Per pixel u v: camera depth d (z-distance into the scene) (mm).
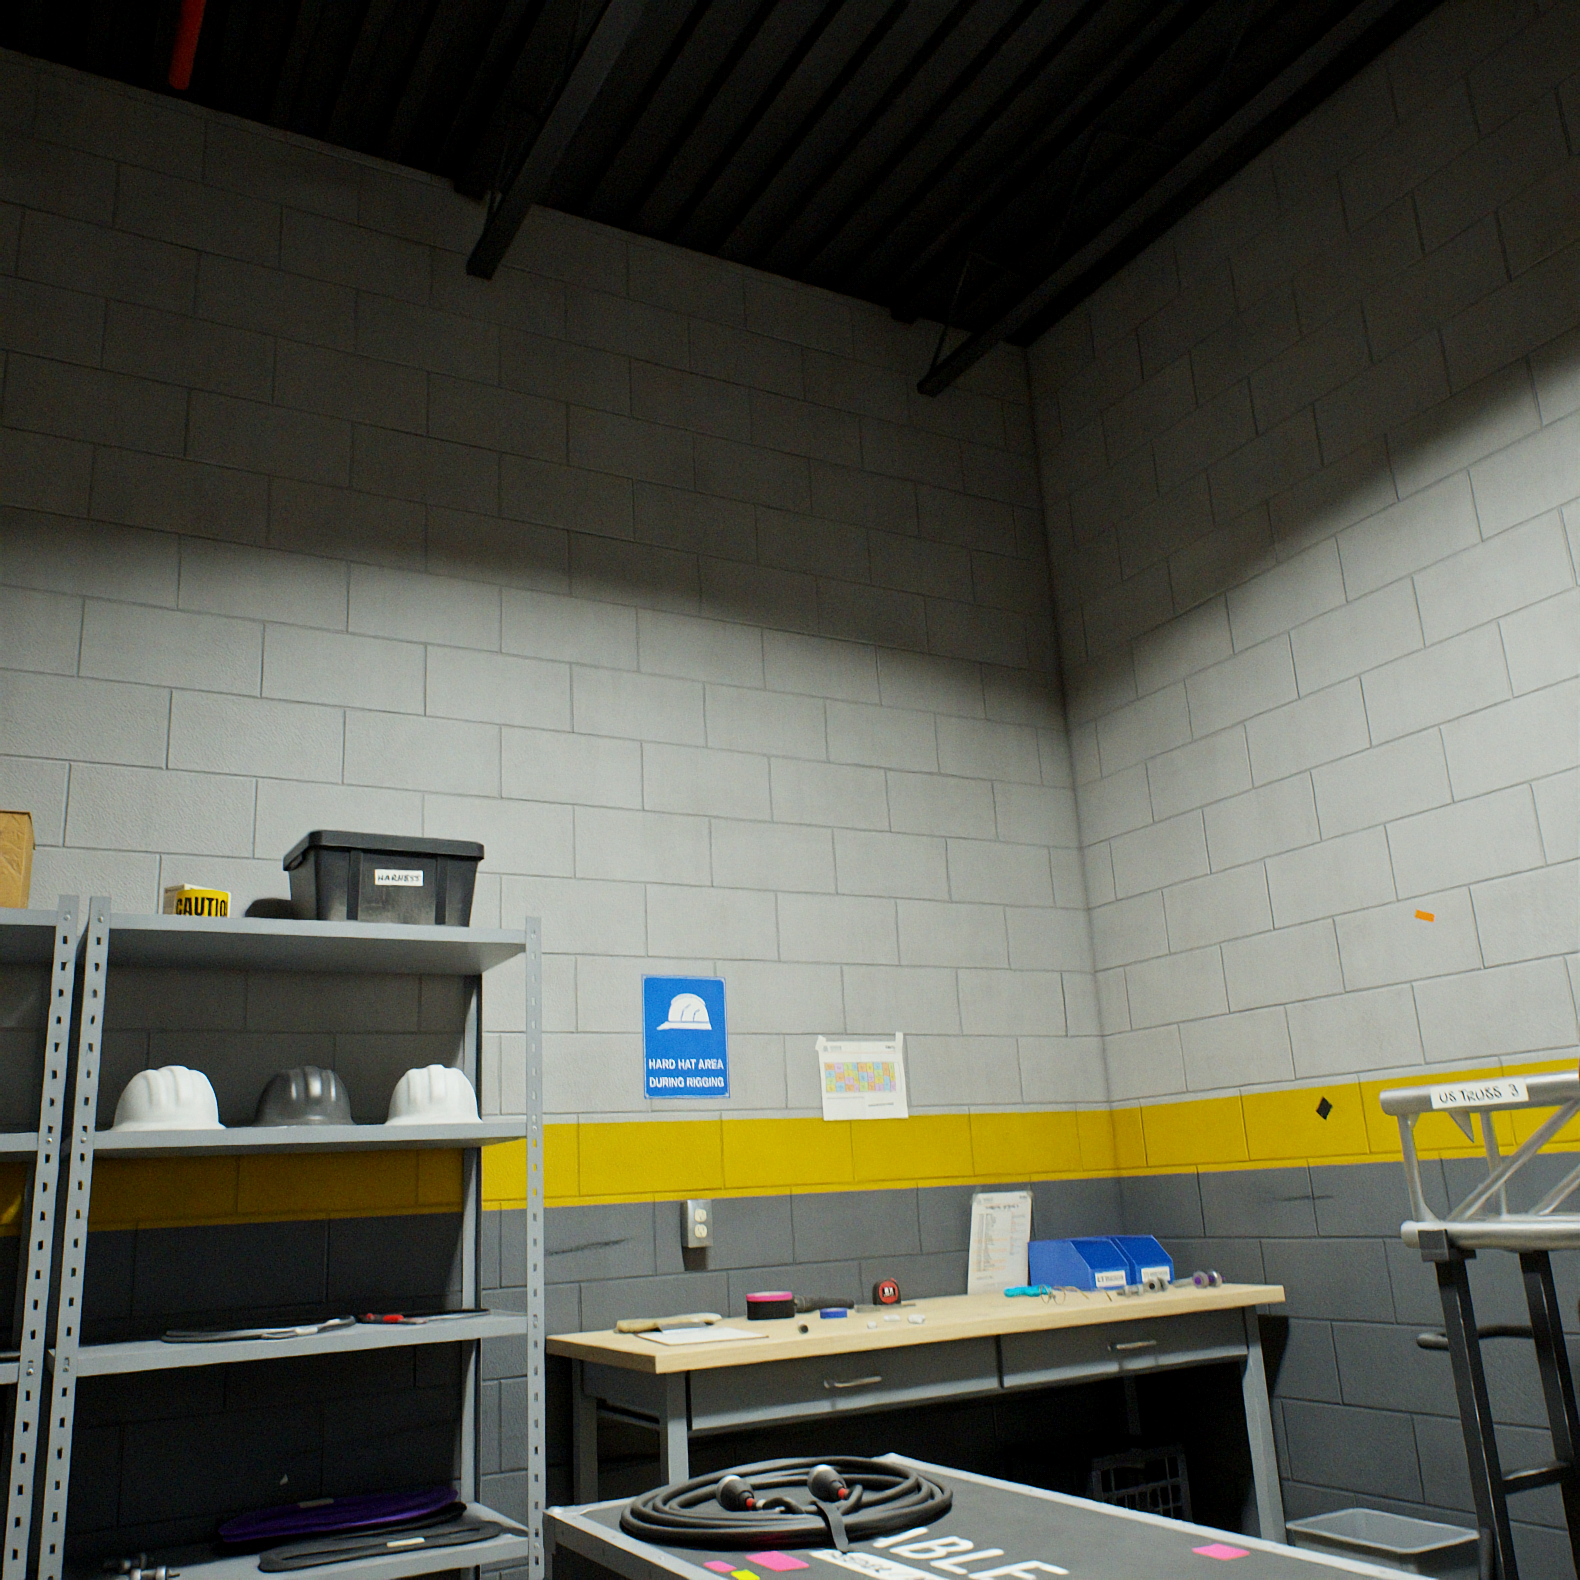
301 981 3414
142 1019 3226
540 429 4131
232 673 3524
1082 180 4146
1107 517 4741
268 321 3811
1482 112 3621
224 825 3421
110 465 3512
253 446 3701
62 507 3431
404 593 3797
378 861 3205
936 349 4724
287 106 3897
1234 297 4320
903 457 4785
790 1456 3694
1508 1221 2633
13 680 3279
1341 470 3913
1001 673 4746
